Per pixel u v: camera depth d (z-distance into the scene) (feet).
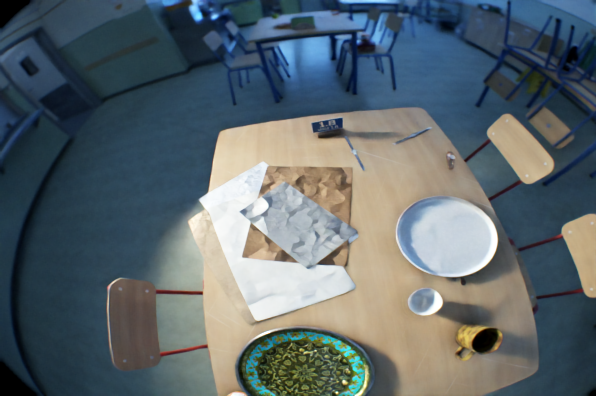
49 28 3.847
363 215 2.005
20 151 4.862
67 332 3.033
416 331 1.405
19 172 4.871
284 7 10.960
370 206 2.047
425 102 5.960
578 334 2.106
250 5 12.455
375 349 1.365
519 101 5.867
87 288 3.734
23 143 4.963
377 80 6.829
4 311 2.651
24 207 5.017
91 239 4.474
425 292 1.504
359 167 2.301
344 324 1.507
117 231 4.533
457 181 2.095
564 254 3.158
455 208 1.906
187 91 7.892
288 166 2.392
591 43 1.683
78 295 3.628
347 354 1.361
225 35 8.889
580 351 1.819
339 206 2.074
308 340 1.455
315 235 1.930
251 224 2.046
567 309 2.524
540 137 4.891
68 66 6.283
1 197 4.030
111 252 4.230
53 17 3.354
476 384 1.026
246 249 1.914
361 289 1.651
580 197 3.748
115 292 1.526
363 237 1.892
